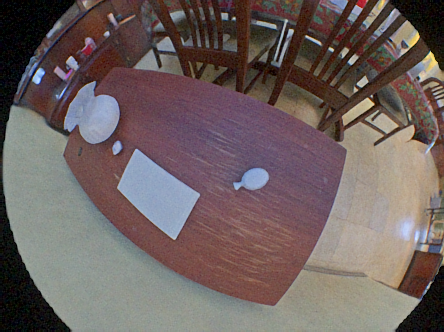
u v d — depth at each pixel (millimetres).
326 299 311
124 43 686
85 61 430
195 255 255
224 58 432
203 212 271
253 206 274
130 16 537
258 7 222
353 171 822
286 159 290
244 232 264
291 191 279
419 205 726
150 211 259
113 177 282
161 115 309
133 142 298
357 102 342
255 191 279
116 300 104
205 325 148
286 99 913
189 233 263
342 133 789
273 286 240
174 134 300
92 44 394
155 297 171
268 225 267
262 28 466
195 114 309
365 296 273
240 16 222
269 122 305
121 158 291
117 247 243
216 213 271
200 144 296
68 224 159
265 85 934
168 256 252
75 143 302
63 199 200
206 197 277
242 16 221
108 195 274
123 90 332
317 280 503
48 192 149
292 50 320
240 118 306
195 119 306
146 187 267
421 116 150
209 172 285
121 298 116
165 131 302
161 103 316
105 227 276
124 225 262
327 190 278
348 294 333
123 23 506
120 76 348
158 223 254
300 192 278
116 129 306
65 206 191
